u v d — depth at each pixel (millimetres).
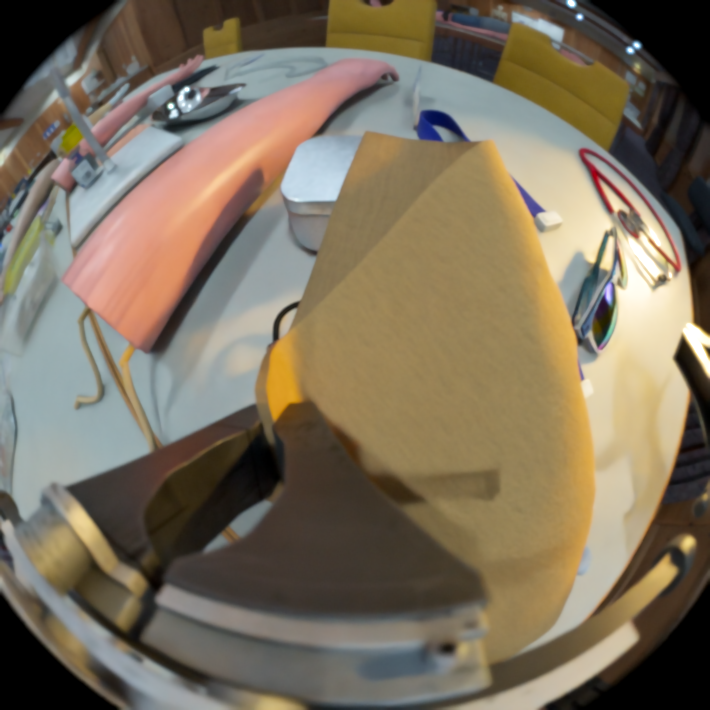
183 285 171
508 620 73
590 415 159
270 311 195
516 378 93
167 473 53
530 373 91
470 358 101
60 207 330
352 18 417
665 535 403
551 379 89
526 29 237
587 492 80
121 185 252
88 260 112
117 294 123
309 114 204
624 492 134
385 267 118
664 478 126
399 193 140
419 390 108
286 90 198
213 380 183
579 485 81
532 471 86
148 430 155
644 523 117
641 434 146
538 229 207
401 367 112
